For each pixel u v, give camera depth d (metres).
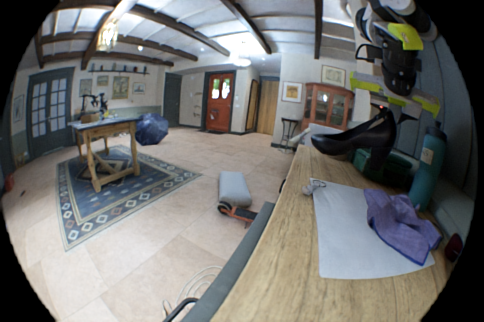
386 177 0.254
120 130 1.403
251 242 0.162
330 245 0.119
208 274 0.734
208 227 1.146
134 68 3.834
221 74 5.132
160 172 1.957
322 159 0.431
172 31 2.311
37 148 1.313
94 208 0.978
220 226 1.175
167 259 0.782
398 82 0.095
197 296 0.582
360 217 0.158
